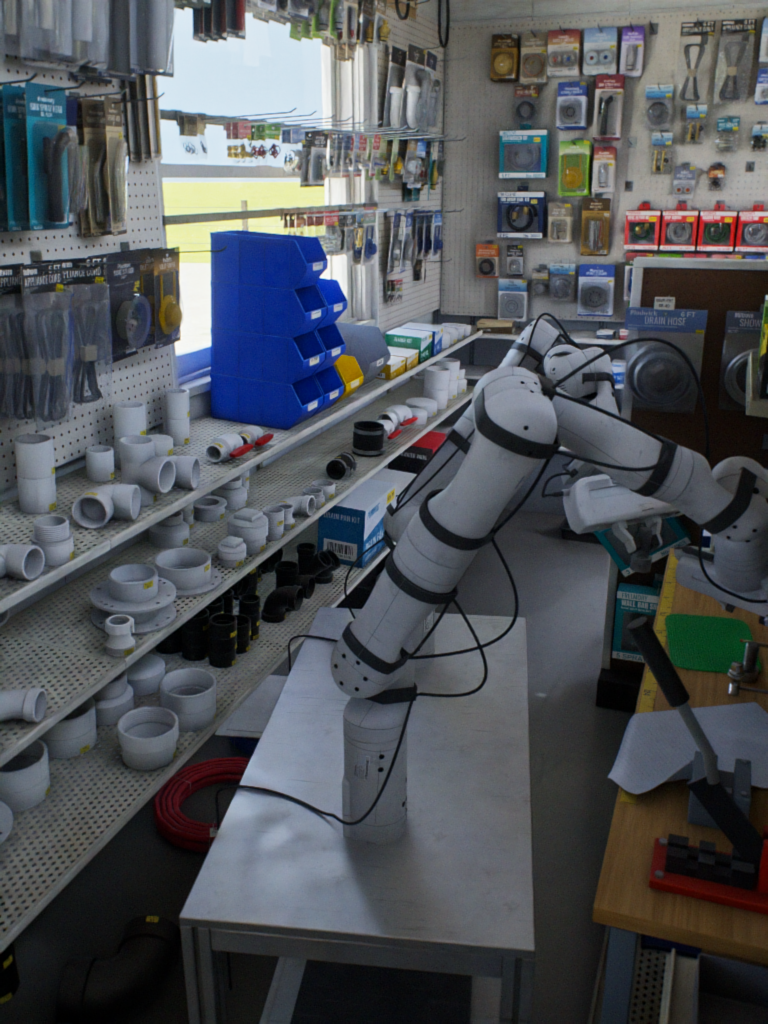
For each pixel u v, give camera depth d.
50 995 1.939
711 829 1.178
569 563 4.113
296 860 1.343
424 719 1.693
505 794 1.485
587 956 2.029
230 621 2.431
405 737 1.349
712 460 2.705
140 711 2.072
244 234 2.550
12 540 1.830
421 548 1.152
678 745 1.352
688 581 1.384
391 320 3.917
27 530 1.795
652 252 4.133
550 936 2.084
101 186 1.969
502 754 1.589
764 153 3.867
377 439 3.181
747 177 3.916
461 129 4.248
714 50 3.815
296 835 1.394
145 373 2.300
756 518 1.121
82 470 2.136
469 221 4.363
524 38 4.002
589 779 2.629
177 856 2.337
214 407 2.591
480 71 4.144
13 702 1.615
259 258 2.408
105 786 1.944
